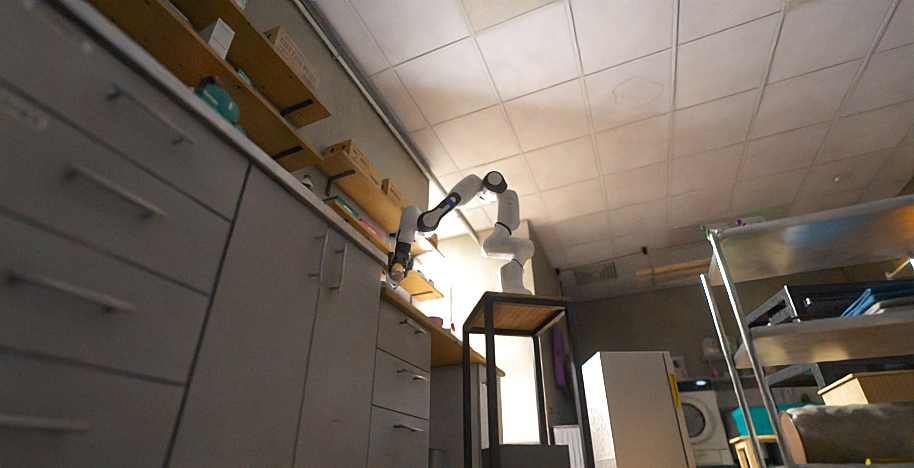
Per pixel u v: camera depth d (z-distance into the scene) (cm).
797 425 120.8
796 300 220.1
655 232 488.7
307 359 114.1
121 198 77.0
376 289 153.7
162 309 80.2
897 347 131.6
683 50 281.8
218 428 86.2
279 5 224.9
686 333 591.2
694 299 605.9
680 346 587.2
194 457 80.5
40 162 66.7
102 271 71.9
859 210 126.3
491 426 145.6
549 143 360.8
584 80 303.6
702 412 477.7
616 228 481.1
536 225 475.7
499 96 316.7
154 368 76.8
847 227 132.4
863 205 126.4
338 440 119.3
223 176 99.4
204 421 83.7
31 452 59.4
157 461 74.3
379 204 260.8
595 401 268.7
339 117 260.4
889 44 278.6
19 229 62.8
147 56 84.7
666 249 523.2
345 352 130.0
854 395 163.5
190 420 81.1
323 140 240.2
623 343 619.7
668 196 426.1
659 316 615.4
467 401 186.1
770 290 571.6
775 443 469.6
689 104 322.4
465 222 446.7
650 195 425.6
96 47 77.9
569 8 256.3
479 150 368.6
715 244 141.3
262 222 108.3
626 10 257.9
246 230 102.9
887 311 119.2
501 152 370.8
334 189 241.5
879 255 148.9
